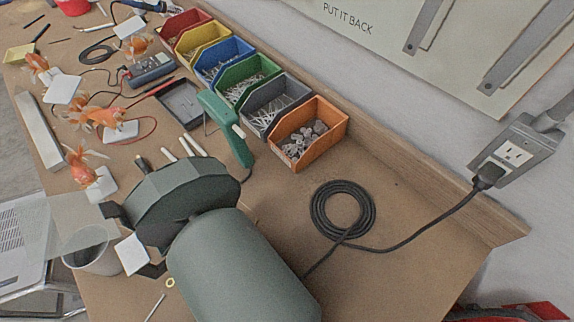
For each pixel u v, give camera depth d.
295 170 0.579
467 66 0.353
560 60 0.291
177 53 0.805
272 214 0.539
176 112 0.706
